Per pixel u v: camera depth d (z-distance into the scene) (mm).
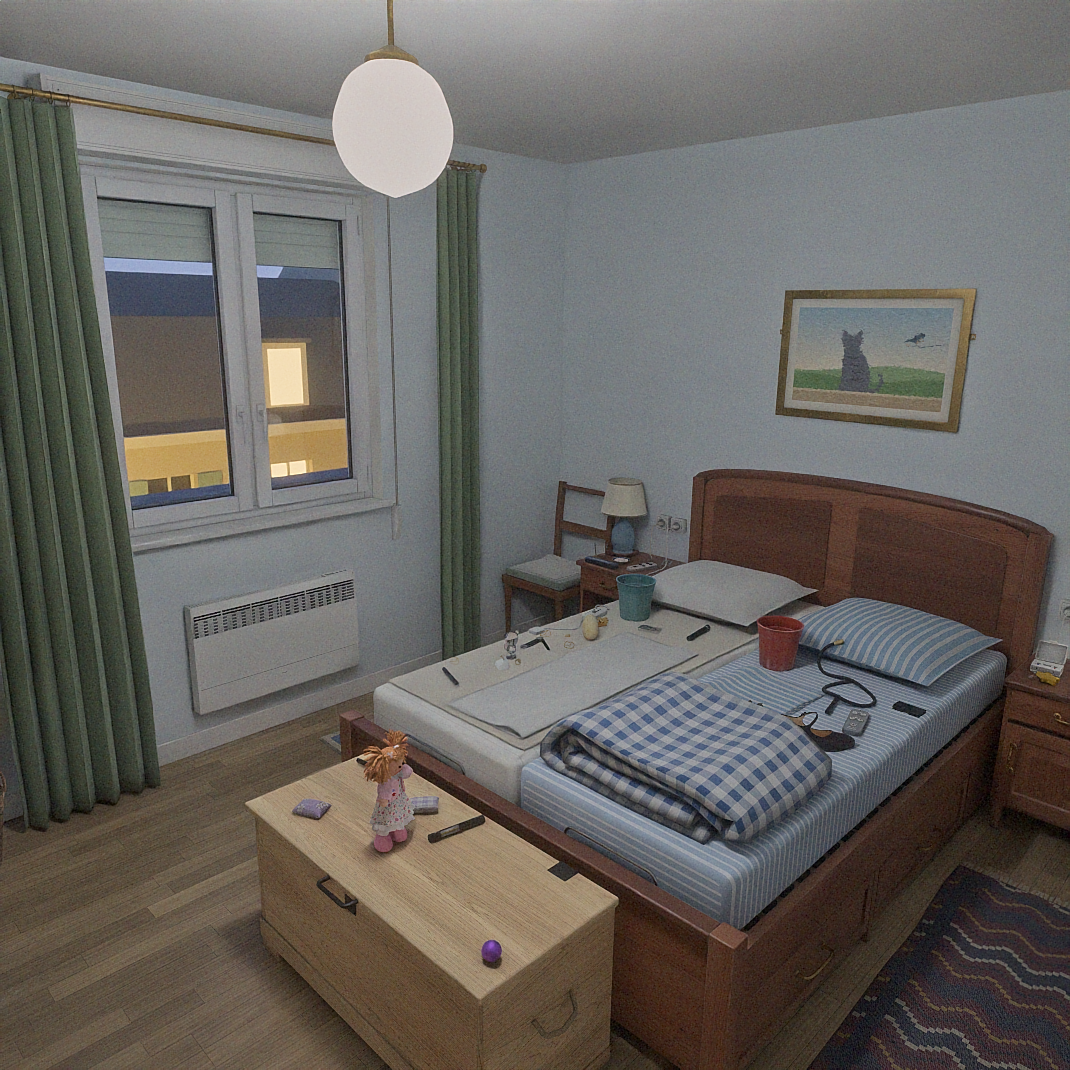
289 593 3609
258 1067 2070
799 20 2216
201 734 3524
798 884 2186
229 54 2576
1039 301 3011
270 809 2309
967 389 3227
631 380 4339
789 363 3707
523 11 2177
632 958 2073
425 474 4120
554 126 3510
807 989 2234
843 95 2960
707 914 1971
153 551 3253
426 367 4006
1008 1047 2149
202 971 2368
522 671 2954
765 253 3707
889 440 3467
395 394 3909
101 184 2942
